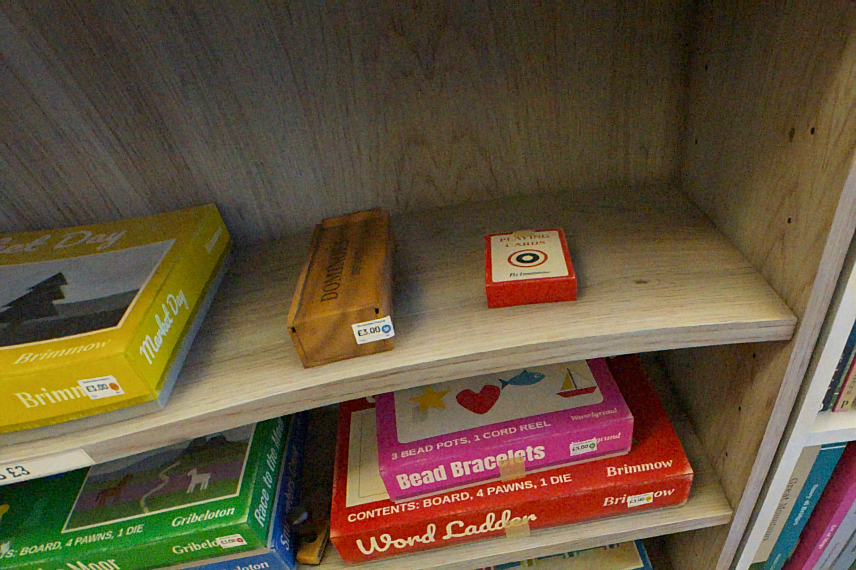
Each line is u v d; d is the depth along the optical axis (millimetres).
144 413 337
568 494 528
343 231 404
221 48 353
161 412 339
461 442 496
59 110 362
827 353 409
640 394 602
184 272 369
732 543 630
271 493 507
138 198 415
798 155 321
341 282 354
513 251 397
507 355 363
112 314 320
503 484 534
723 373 535
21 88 350
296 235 484
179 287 361
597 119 455
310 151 423
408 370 354
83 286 347
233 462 489
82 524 453
